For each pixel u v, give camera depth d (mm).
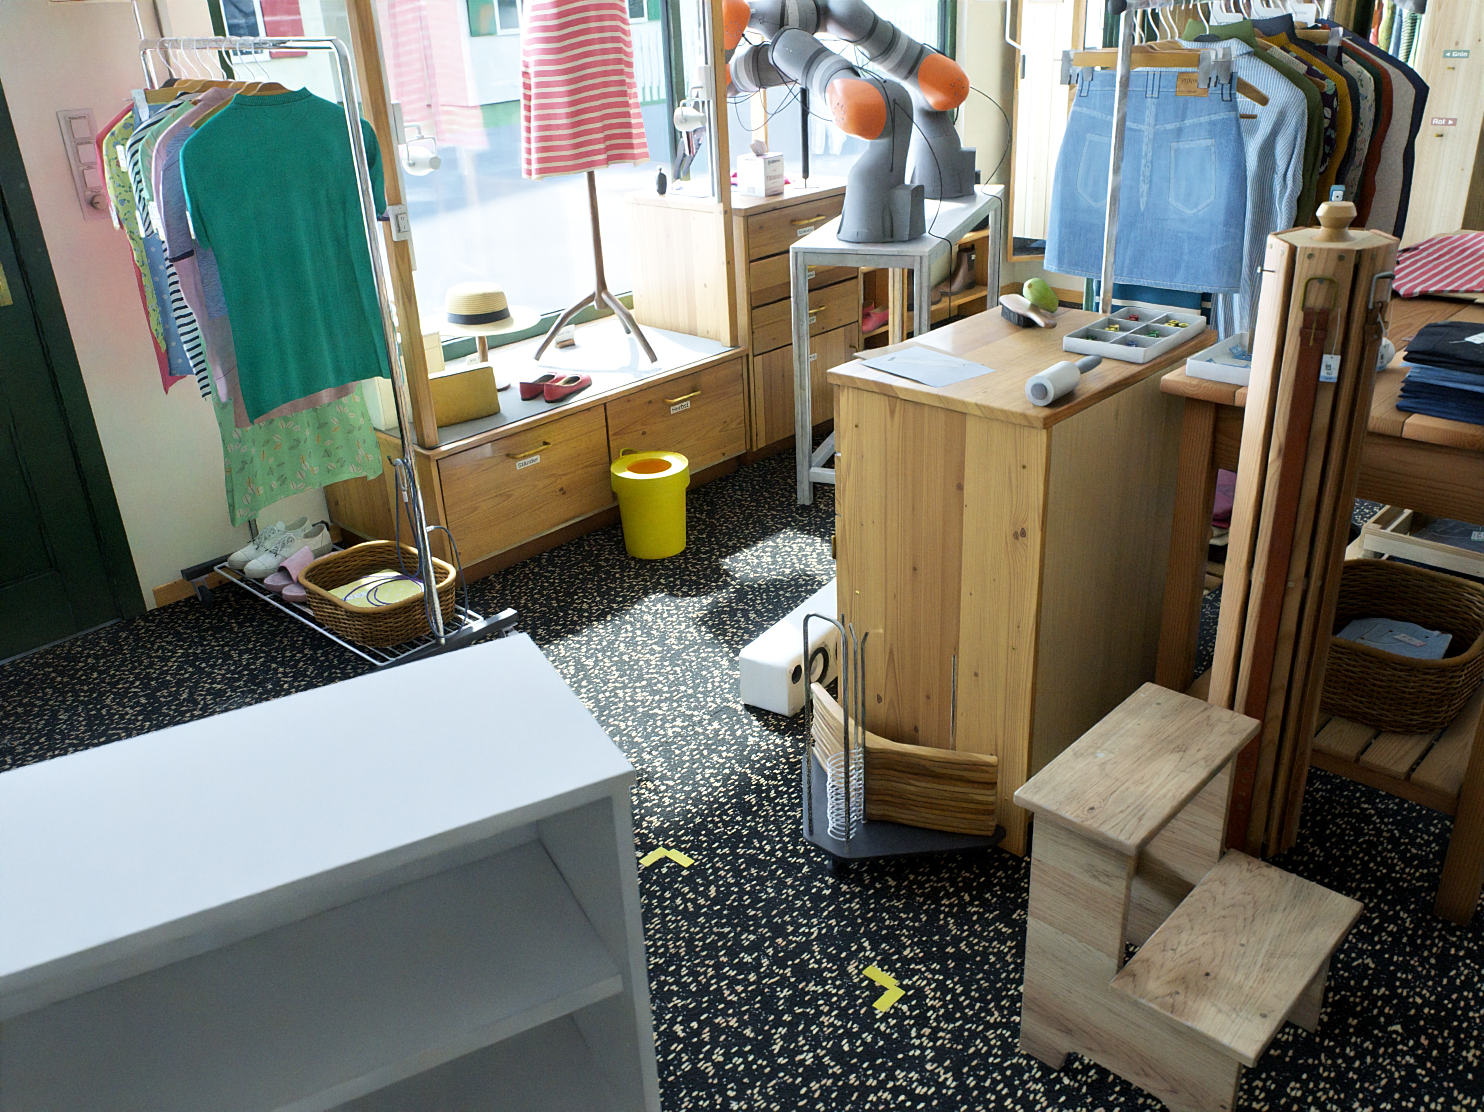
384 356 3136
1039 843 1826
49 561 3380
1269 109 2648
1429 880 2317
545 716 1282
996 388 2190
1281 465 1851
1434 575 2500
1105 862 1751
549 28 3587
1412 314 2493
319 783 1192
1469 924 2209
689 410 4067
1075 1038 1910
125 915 1033
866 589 2475
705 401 4110
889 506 2359
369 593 3242
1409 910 2248
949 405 2168
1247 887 1955
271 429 3186
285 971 1365
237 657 3319
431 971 1354
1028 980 1938
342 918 1439
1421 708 2257
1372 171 2981
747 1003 2121
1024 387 2188
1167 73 2555
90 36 3111
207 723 1301
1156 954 1834
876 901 2336
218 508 3674
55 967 993
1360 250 1711
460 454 3456
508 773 1192
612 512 4004
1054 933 1866
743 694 2966
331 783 1191
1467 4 3846
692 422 4091
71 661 3343
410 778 1192
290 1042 1272
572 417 3715
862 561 2457
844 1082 1961
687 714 2958
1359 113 2784
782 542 3821
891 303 4786
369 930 1418
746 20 3887
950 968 2172
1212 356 2264
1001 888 2353
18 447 3242
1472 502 1971
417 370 3314
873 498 2381
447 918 1430
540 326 4417
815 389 4509
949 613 2345
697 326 4331
